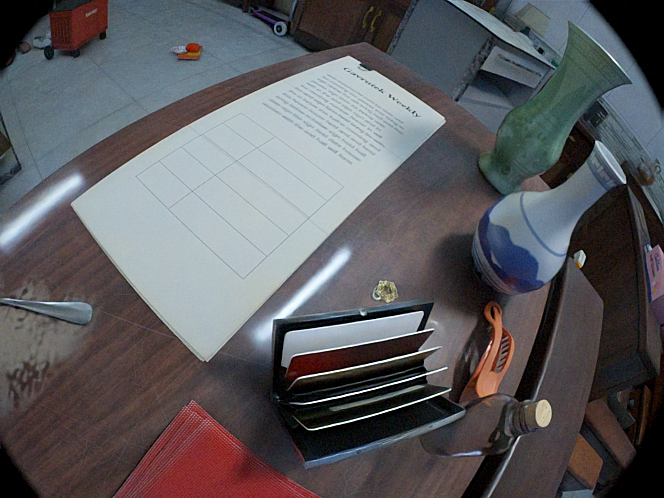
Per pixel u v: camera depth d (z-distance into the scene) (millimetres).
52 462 126
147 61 1536
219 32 1871
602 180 169
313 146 314
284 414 185
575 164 1289
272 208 266
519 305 297
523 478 226
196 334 203
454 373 242
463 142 409
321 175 298
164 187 247
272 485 164
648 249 588
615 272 681
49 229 200
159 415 172
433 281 278
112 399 166
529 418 132
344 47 459
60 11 1070
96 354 175
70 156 1105
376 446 147
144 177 246
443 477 197
